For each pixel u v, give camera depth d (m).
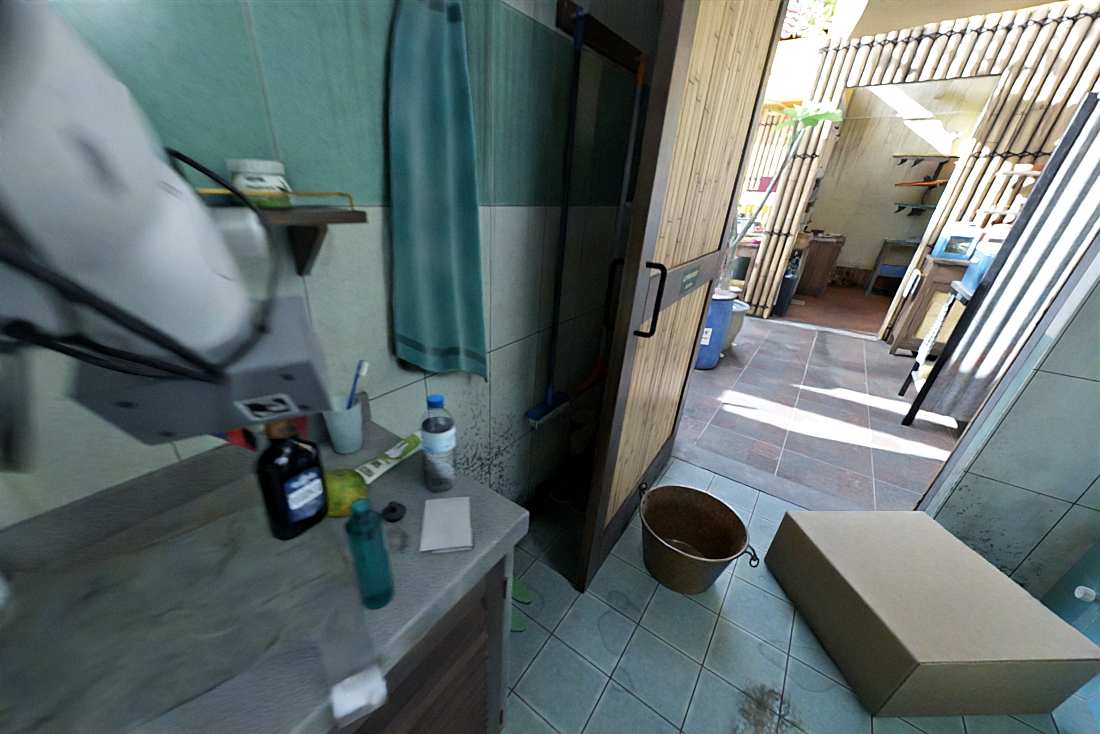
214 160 0.554
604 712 1.050
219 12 0.514
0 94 0.081
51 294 0.127
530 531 1.598
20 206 0.097
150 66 0.481
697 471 1.991
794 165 3.970
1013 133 3.117
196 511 0.627
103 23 0.444
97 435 0.545
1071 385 1.194
